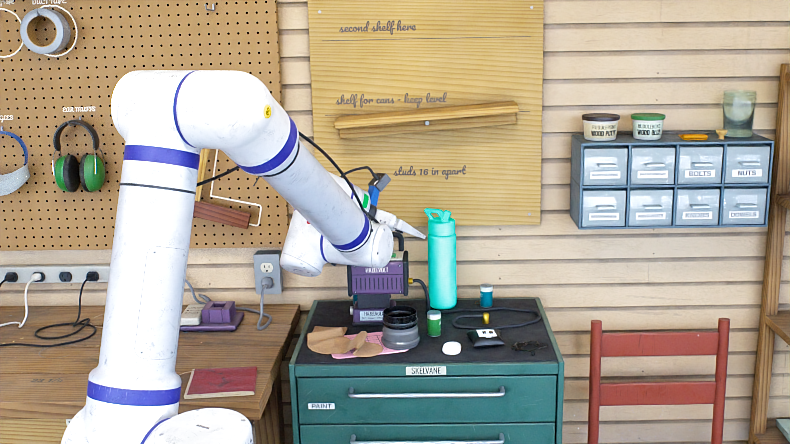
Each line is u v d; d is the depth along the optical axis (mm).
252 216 2285
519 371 1897
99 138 2244
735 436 2438
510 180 2252
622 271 2328
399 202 2275
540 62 2175
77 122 2175
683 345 2240
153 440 1370
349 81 2200
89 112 2227
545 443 1940
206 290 2377
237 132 1387
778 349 2368
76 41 2182
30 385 1869
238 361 1981
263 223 2289
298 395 1927
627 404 2277
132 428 1397
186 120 1402
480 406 1921
